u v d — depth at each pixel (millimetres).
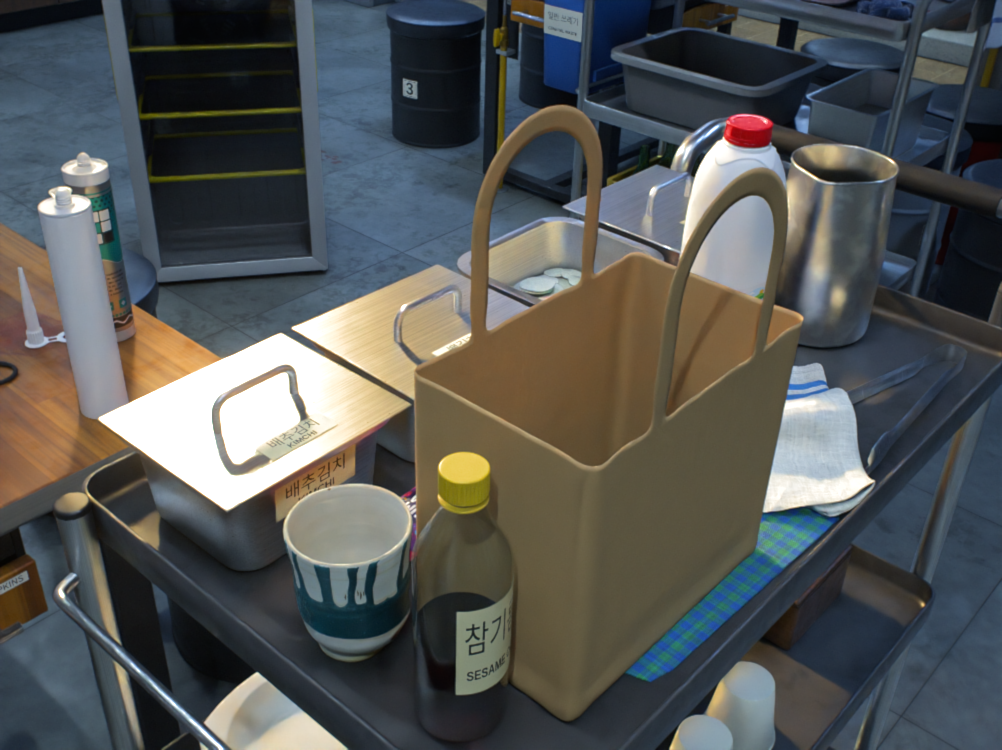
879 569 1269
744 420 698
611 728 672
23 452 1116
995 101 3070
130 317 1305
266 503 746
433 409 639
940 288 2740
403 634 732
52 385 1222
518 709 682
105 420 781
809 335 1059
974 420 1122
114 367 1151
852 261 1015
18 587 1106
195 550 796
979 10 2095
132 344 1301
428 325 910
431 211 3393
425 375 653
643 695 695
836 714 1102
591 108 2616
